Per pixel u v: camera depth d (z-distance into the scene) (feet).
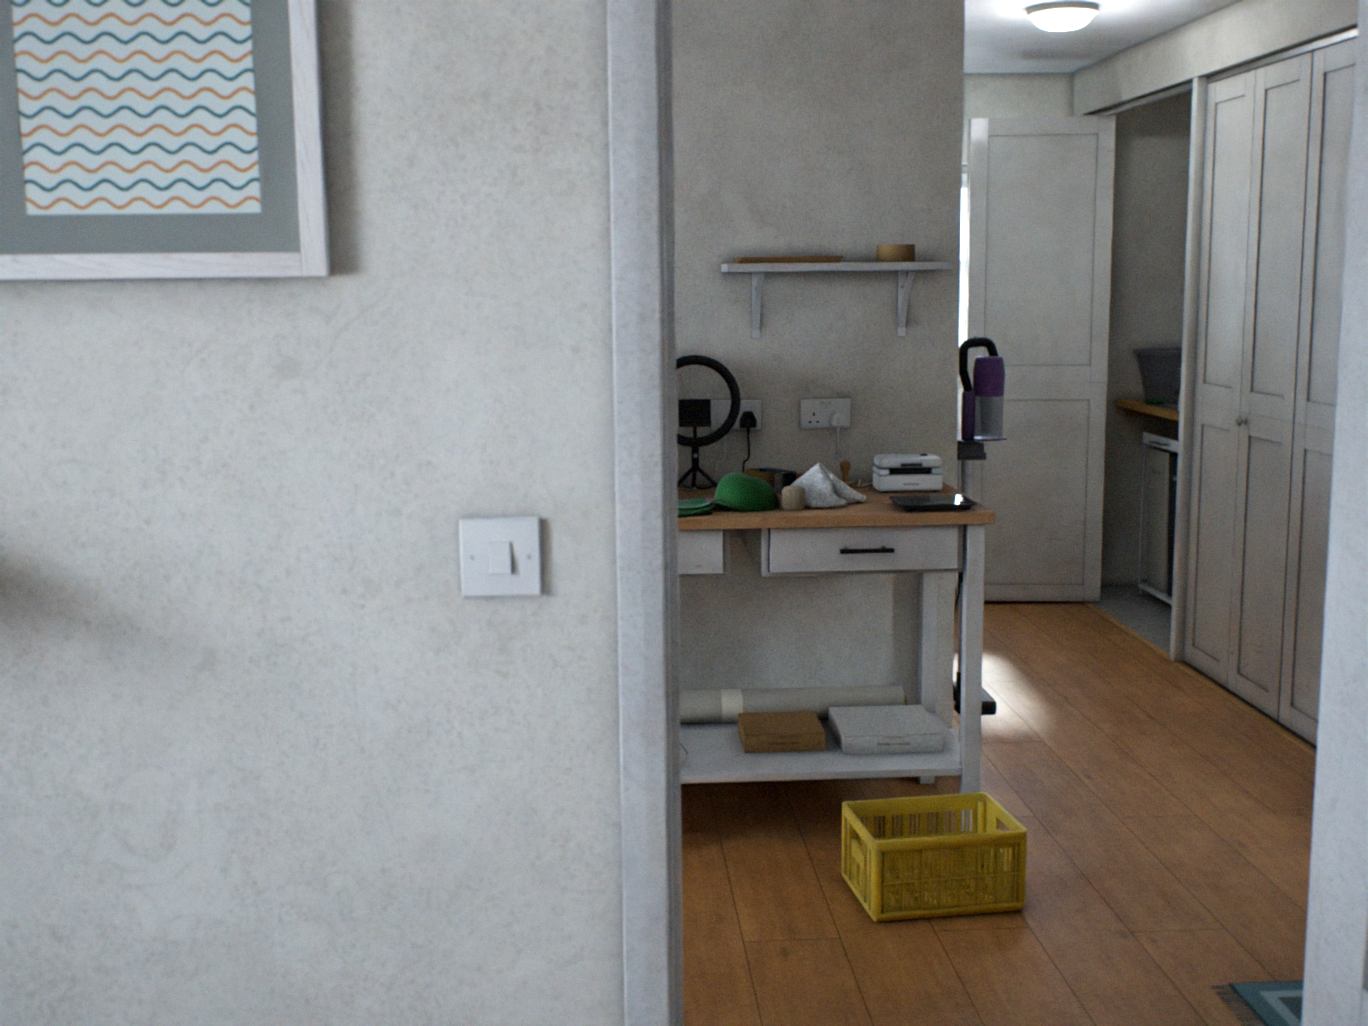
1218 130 17.785
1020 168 21.703
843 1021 10.019
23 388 5.149
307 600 5.318
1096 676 18.508
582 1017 5.618
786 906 11.856
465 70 5.075
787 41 13.786
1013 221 21.825
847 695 14.238
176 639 5.312
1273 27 15.988
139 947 5.476
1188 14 17.585
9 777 5.352
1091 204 21.701
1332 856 5.620
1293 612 16.046
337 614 5.332
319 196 5.033
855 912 11.730
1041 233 21.819
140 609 5.288
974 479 22.418
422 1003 5.573
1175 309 23.278
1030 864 12.646
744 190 13.968
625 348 5.203
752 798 14.315
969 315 22.056
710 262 14.051
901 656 14.742
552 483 5.306
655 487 5.292
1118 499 23.686
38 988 5.478
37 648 5.288
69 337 5.132
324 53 5.040
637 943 5.538
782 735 13.358
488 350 5.222
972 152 21.698
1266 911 11.669
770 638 14.636
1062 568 22.542
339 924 5.507
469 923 5.536
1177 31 18.594
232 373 5.183
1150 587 22.744
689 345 14.157
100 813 5.392
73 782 5.369
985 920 11.560
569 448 5.290
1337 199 14.980
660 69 5.112
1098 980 10.561
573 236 5.180
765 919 11.620
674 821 5.674
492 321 5.208
